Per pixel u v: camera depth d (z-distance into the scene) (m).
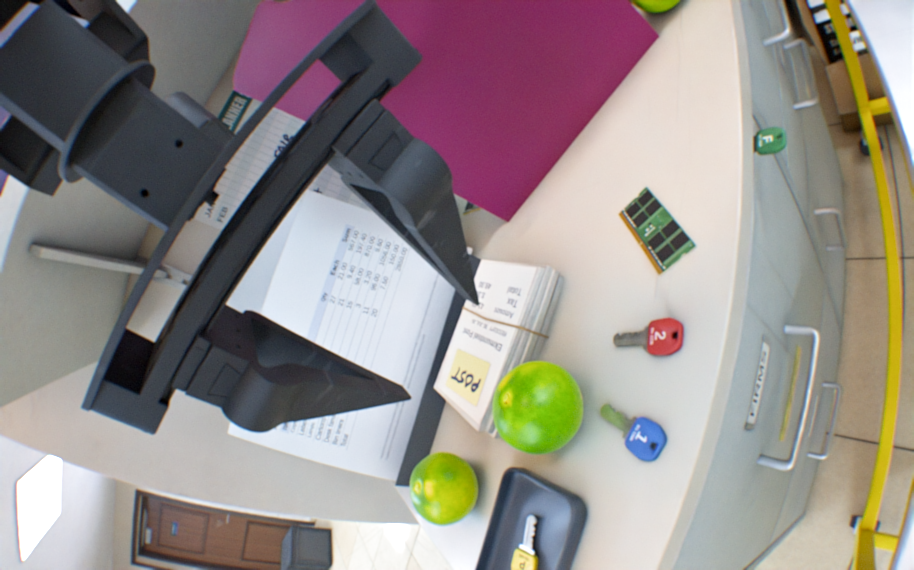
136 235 0.370
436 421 0.376
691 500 0.157
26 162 0.053
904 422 0.450
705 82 0.215
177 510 3.066
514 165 0.347
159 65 0.259
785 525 0.420
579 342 0.253
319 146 0.090
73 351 0.272
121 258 0.346
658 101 0.253
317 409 0.119
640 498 0.172
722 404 0.167
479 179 0.353
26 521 1.010
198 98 0.392
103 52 0.055
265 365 0.132
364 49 0.087
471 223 0.478
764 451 0.265
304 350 0.136
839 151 0.715
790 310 0.284
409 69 0.096
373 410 0.388
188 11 0.254
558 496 0.214
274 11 0.215
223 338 0.097
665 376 0.188
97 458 0.363
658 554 0.149
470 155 0.333
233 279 0.091
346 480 0.563
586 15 0.253
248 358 0.098
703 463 0.160
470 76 0.280
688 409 0.169
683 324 0.188
